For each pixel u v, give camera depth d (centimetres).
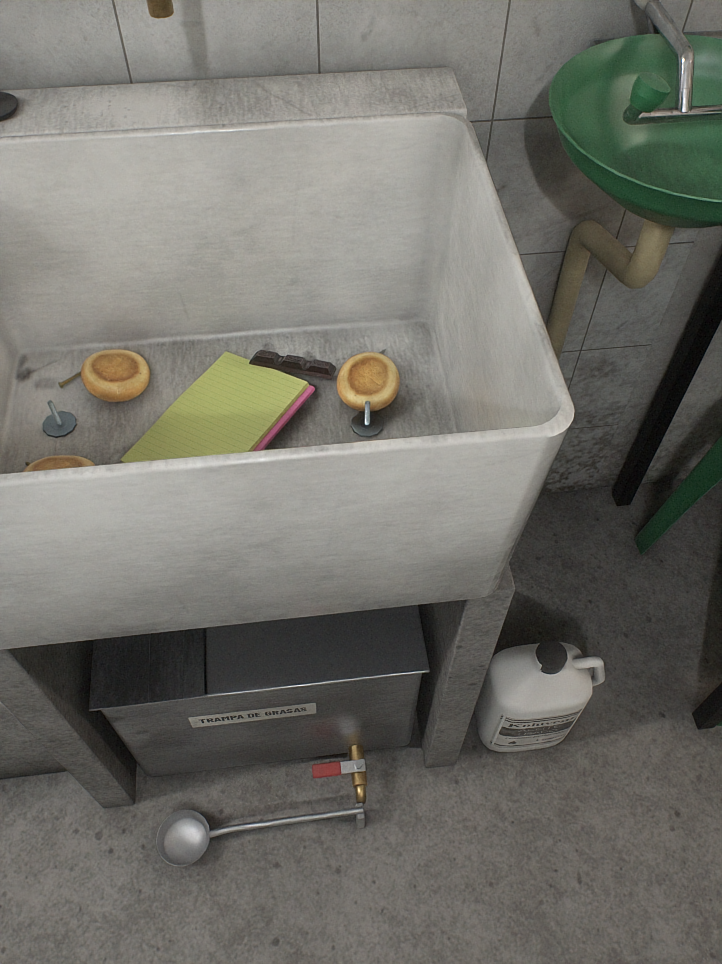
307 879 122.2
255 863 123.4
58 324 97.8
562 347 122.7
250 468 58.2
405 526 68.0
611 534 158.2
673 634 146.1
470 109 94.0
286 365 96.6
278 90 85.7
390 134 84.1
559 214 107.7
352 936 118.0
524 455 61.2
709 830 127.0
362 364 94.3
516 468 62.6
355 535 68.2
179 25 82.7
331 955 116.5
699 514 161.2
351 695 109.8
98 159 82.3
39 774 130.0
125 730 109.9
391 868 123.3
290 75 87.4
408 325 103.7
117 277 93.6
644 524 159.6
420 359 100.3
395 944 117.4
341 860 123.8
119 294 95.5
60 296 94.7
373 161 86.3
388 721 120.1
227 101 84.3
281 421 91.9
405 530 68.6
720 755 133.7
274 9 82.6
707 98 84.3
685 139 85.1
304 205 89.3
